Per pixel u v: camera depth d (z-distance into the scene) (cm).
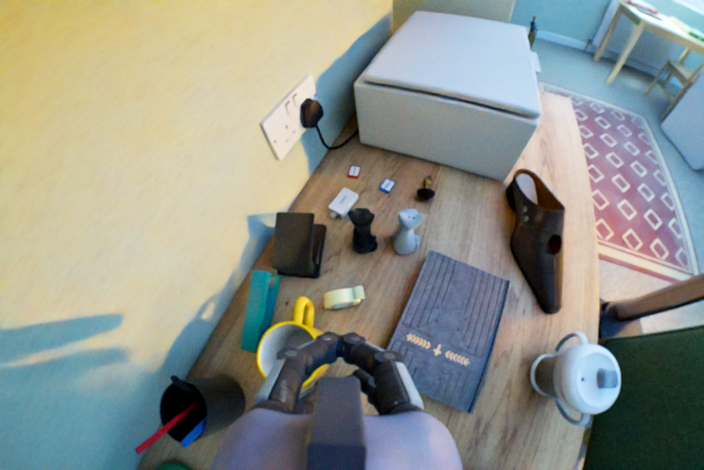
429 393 25.6
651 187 109.7
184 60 21.4
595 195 115.0
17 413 9.4
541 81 184.2
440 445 6.0
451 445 6.2
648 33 156.4
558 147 50.2
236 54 27.1
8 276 10.6
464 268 34.5
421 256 40.6
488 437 23.3
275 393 8.9
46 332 13.4
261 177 39.2
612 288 85.6
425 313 31.7
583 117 153.1
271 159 40.2
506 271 36.7
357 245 39.7
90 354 17.6
